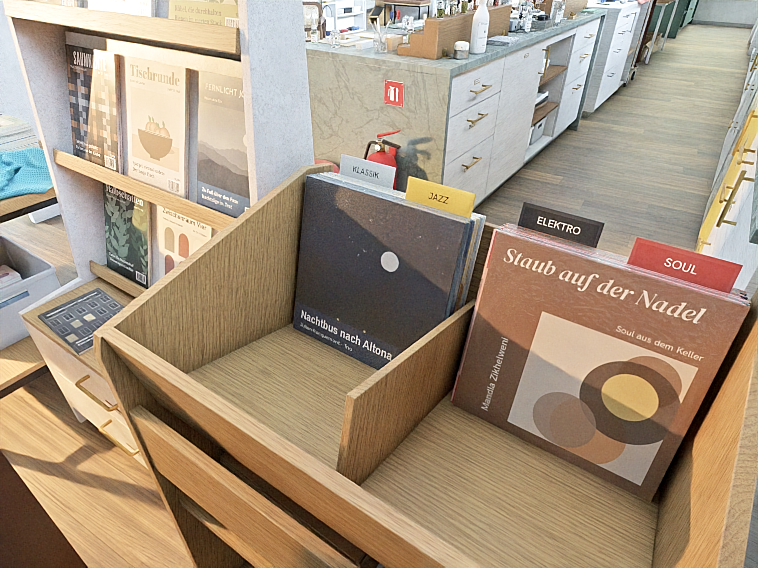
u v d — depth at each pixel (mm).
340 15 7708
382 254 811
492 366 761
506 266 704
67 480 1439
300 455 491
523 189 3163
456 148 2257
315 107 2362
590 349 669
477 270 809
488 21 2093
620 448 683
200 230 1199
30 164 1405
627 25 4344
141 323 689
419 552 423
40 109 1209
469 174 2502
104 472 1462
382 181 860
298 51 827
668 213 2897
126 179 1112
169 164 1076
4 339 1573
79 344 1226
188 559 1258
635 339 634
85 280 1456
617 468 693
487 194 2846
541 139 3618
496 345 747
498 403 772
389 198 788
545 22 2699
